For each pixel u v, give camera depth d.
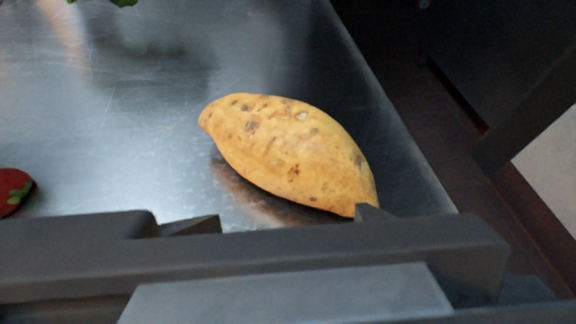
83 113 0.200
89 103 0.206
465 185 1.344
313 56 0.269
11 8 0.266
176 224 0.081
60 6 0.276
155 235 0.054
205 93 0.224
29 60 0.226
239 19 0.295
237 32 0.280
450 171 1.386
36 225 0.051
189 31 0.273
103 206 0.161
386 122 0.226
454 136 1.534
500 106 1.337
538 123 1.125
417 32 2.167
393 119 0.228
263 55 0.262
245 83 0.236
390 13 2.311
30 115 0.194
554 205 1.107
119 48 0.247
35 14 0.264
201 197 0.171
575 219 1.044
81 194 0.164
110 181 0.171
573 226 1.053
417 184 0.193
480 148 1.399
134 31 0.264
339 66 0.264
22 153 0.176
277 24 0.297
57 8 0.273
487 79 1.384
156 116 0.205
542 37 1.130
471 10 1.422
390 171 0.197
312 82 0.246
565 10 1.045
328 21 0.311
